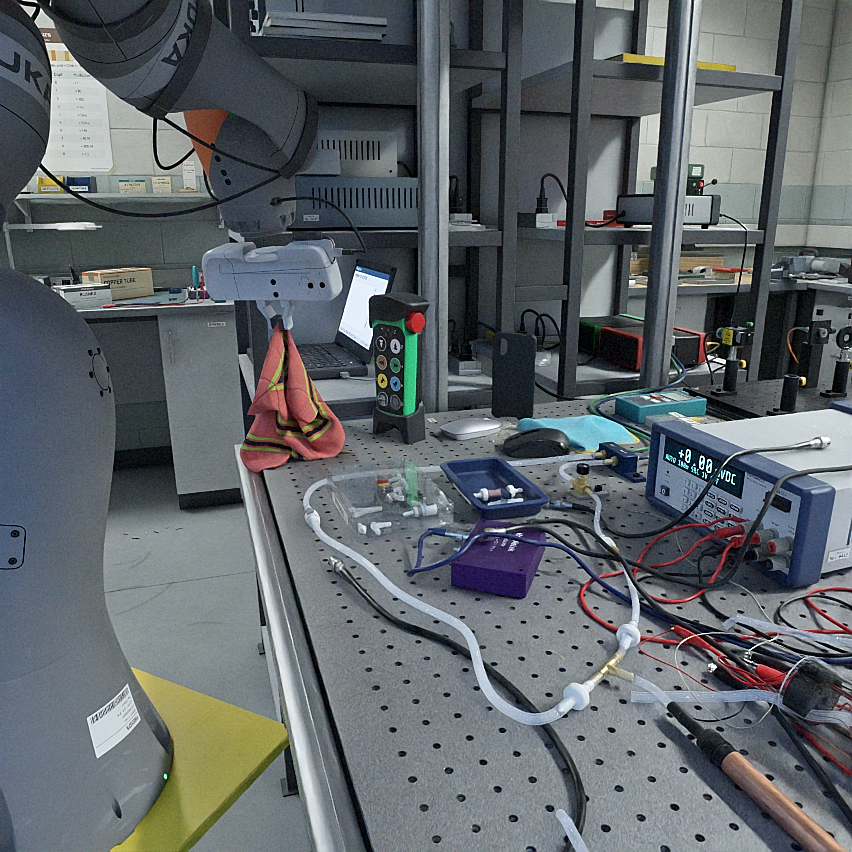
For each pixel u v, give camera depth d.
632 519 0.859
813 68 4.206
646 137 3.998
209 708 0.697
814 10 4.100
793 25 1.449
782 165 1.535
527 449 1.068
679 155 1.377
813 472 0.700
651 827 0.426
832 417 0.923
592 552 0.751
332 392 1.459
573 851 0.405
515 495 0.925
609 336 1.717
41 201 3.174
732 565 0.746
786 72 1.474
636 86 1.515
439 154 1.230
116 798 0.545
